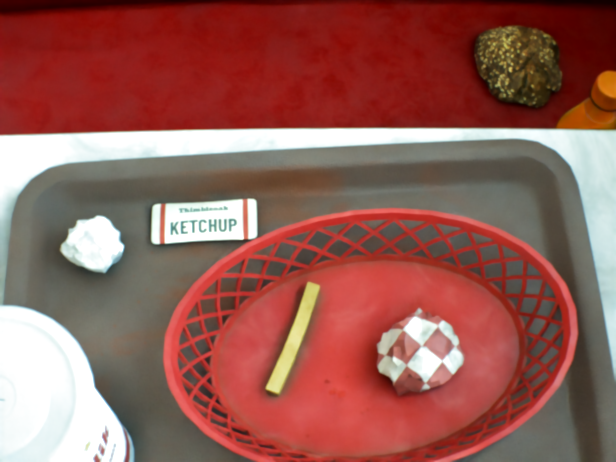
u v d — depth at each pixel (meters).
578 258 0.548
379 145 0.588
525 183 0.589
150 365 0.542
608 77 0.706
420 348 0.499
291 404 0.526
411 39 1.014
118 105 0.983
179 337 0.549
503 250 0.570
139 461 0.515
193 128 0.966
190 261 0.572
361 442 0.514
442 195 0.589
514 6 1.037
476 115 0.965
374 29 1.022
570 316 0.501
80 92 0.993
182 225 0.576
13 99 0.992
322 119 0.967
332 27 1.024
